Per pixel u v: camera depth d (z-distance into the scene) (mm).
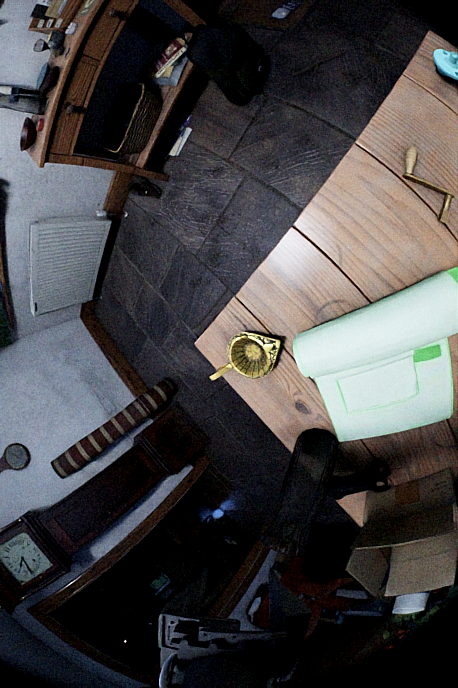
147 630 1215
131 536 1086
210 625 53
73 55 328
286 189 806
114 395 1861
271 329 316
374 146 144
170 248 1346
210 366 1441
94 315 2319
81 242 1375
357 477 249
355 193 183
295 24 343
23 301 1464
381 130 128
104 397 1800
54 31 256
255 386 366
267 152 787
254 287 314
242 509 1787
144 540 1795
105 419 1672
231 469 1663
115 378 1979
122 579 2699
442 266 136
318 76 472
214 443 1690
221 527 2289
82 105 529
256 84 593
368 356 180
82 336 2094
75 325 2133
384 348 165
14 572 465
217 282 1207
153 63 617
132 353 2044
